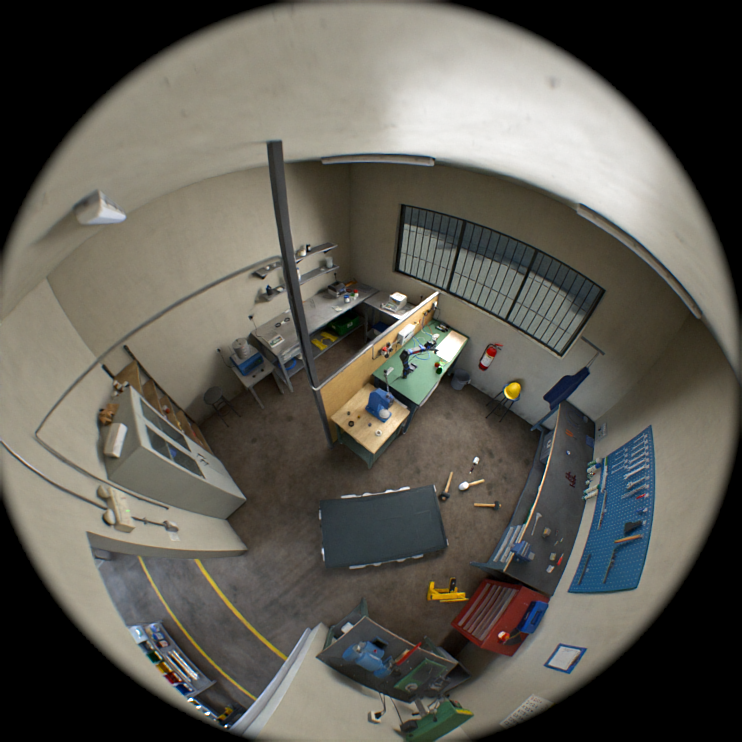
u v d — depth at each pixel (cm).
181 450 154.4
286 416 312.6
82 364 95.6
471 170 151.2
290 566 186.6
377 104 24.4
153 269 146.7
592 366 187.0
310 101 21.2
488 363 291.6
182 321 204.2
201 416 289.8
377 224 290.0
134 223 103.9
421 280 314.2
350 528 212.0
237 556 179.9
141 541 66.4
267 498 236.8
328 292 356.7
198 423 290.0
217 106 13.1
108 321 126.6
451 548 201.4
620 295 123.1
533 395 277.0
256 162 116.4
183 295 190.1
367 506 228.7
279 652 108.6
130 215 95.6
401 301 321.1
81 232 36.0
